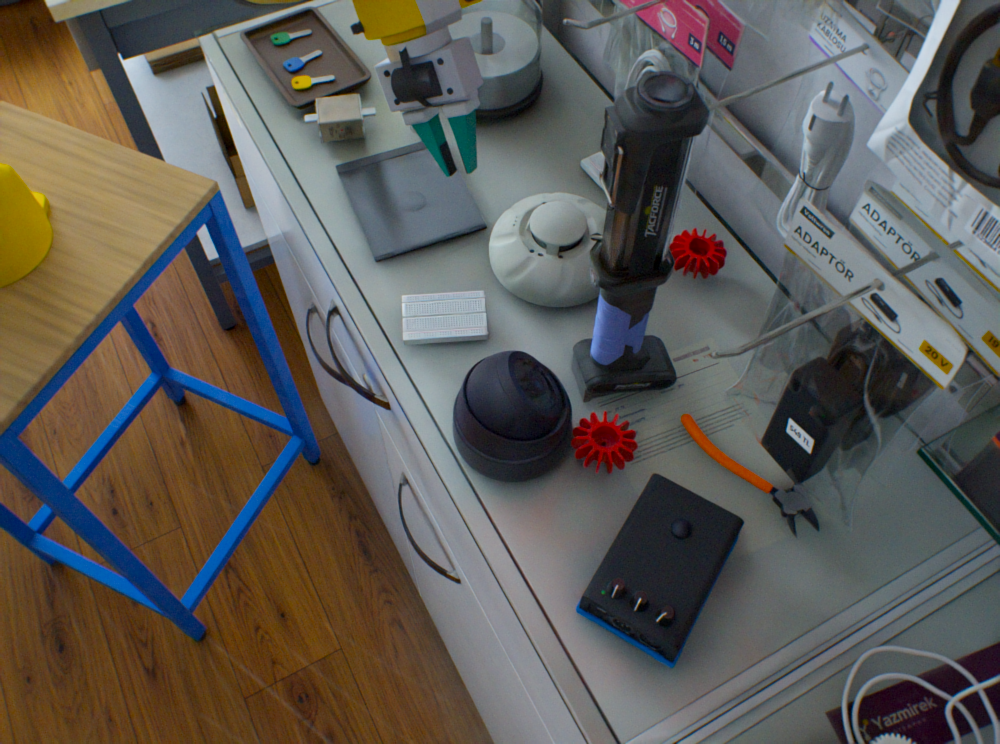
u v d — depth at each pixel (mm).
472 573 889
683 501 728
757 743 677
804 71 649
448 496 820
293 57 1088
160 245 1128
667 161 584
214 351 2038
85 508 1186
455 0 764
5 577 1742
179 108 2181
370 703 1617
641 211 621
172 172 1197
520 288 881
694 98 549
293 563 1762
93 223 1146
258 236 1956
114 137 2422
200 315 2094
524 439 742
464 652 1336
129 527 1801
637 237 645
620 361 790
